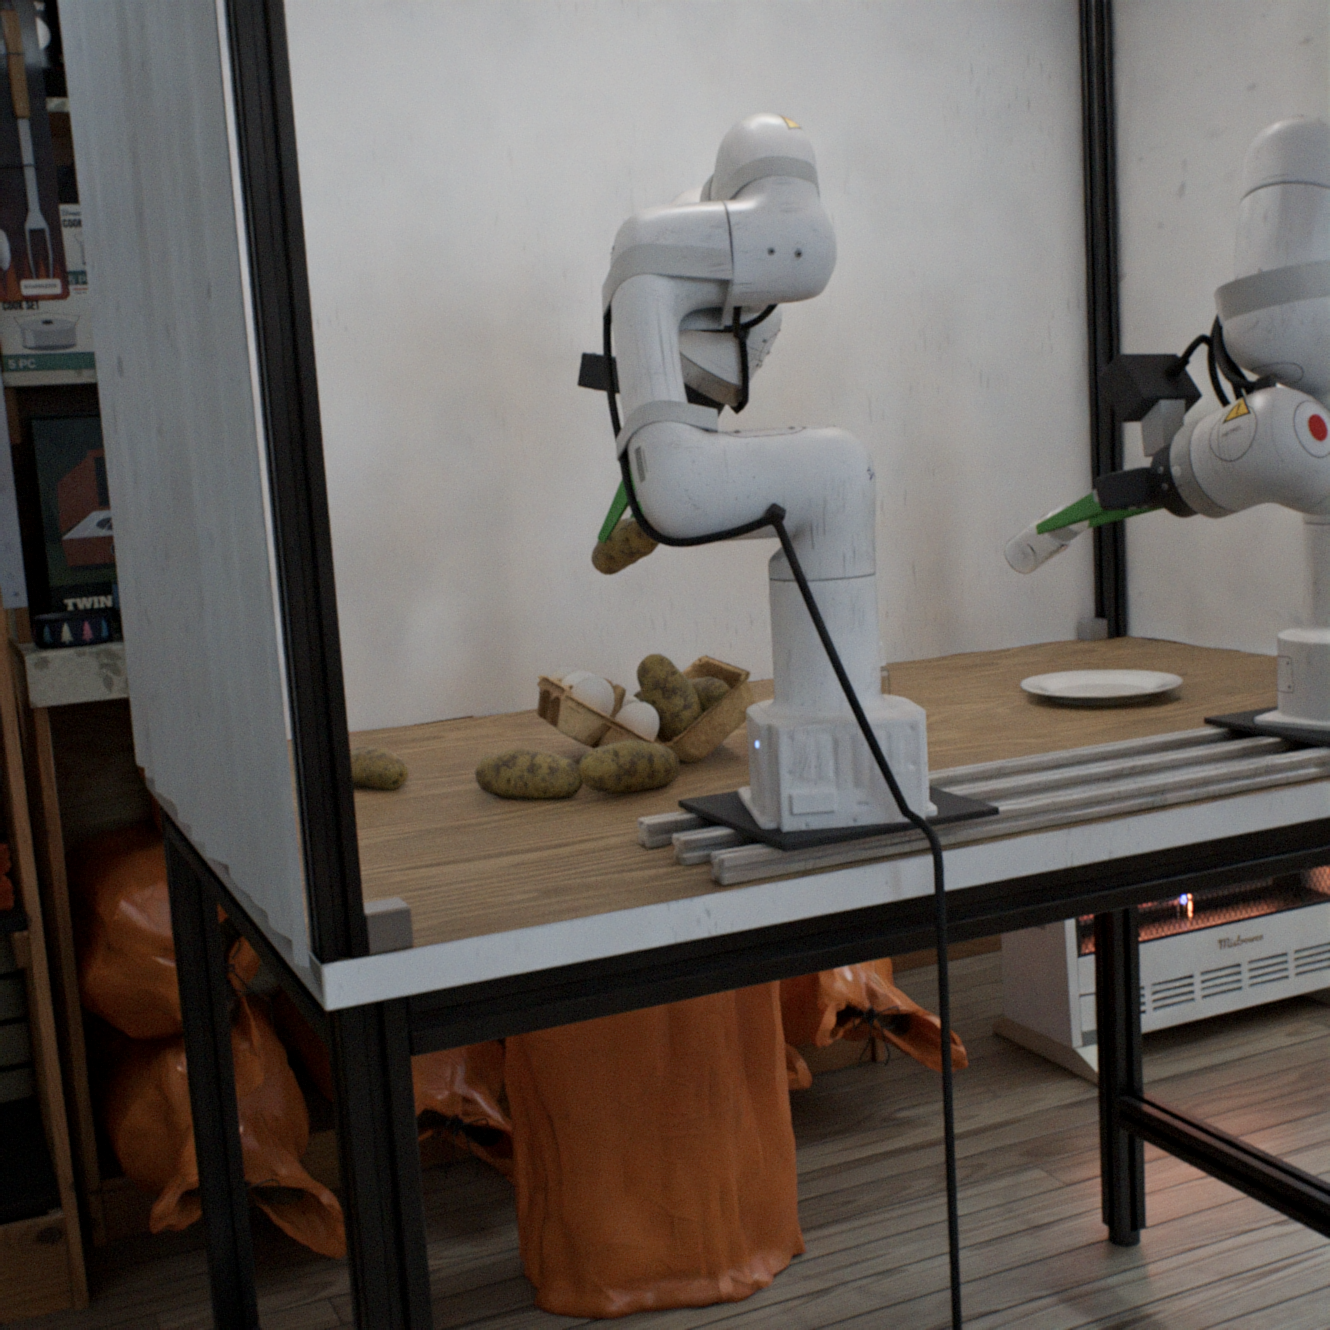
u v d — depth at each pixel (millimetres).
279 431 1007
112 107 1395
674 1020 2239
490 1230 2542
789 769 1203
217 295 1069
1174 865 1345
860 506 1226
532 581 1982
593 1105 2233
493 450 1944
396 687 1922
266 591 1019
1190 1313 2192
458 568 1948
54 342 2588
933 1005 3391
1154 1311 2202
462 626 1957
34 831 2779
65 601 2631
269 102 992
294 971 1232
